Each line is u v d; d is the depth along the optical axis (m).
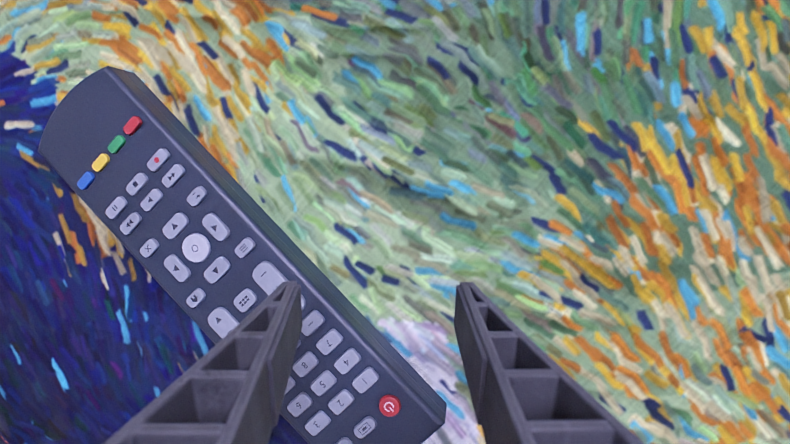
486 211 0.207
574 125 0.199
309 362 0.198
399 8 0.204
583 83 0.197
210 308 0.203
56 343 0.243
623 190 0.199
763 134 0.190
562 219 0.203
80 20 0.224
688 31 0.190
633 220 0.200
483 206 0.207
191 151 0.202
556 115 0.200
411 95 0.205
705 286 0.198
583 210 0.202
